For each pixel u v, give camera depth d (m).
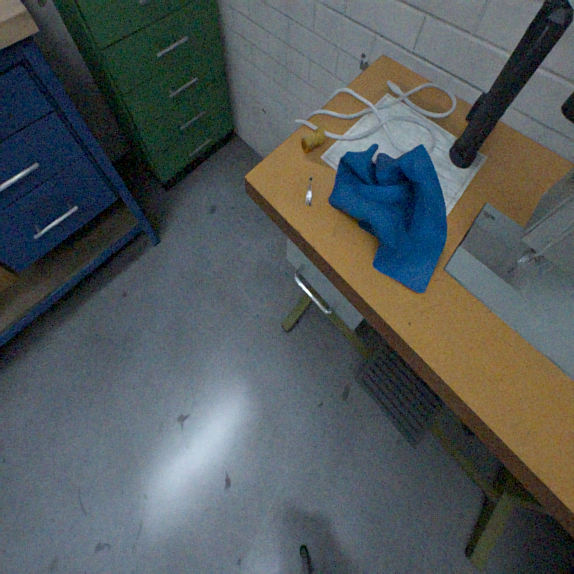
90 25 0.872
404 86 0.631
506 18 0.538
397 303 0.412
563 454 0.328
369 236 0.463
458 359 0.377
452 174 0.515
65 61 1.220
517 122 0.610
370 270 0.436
